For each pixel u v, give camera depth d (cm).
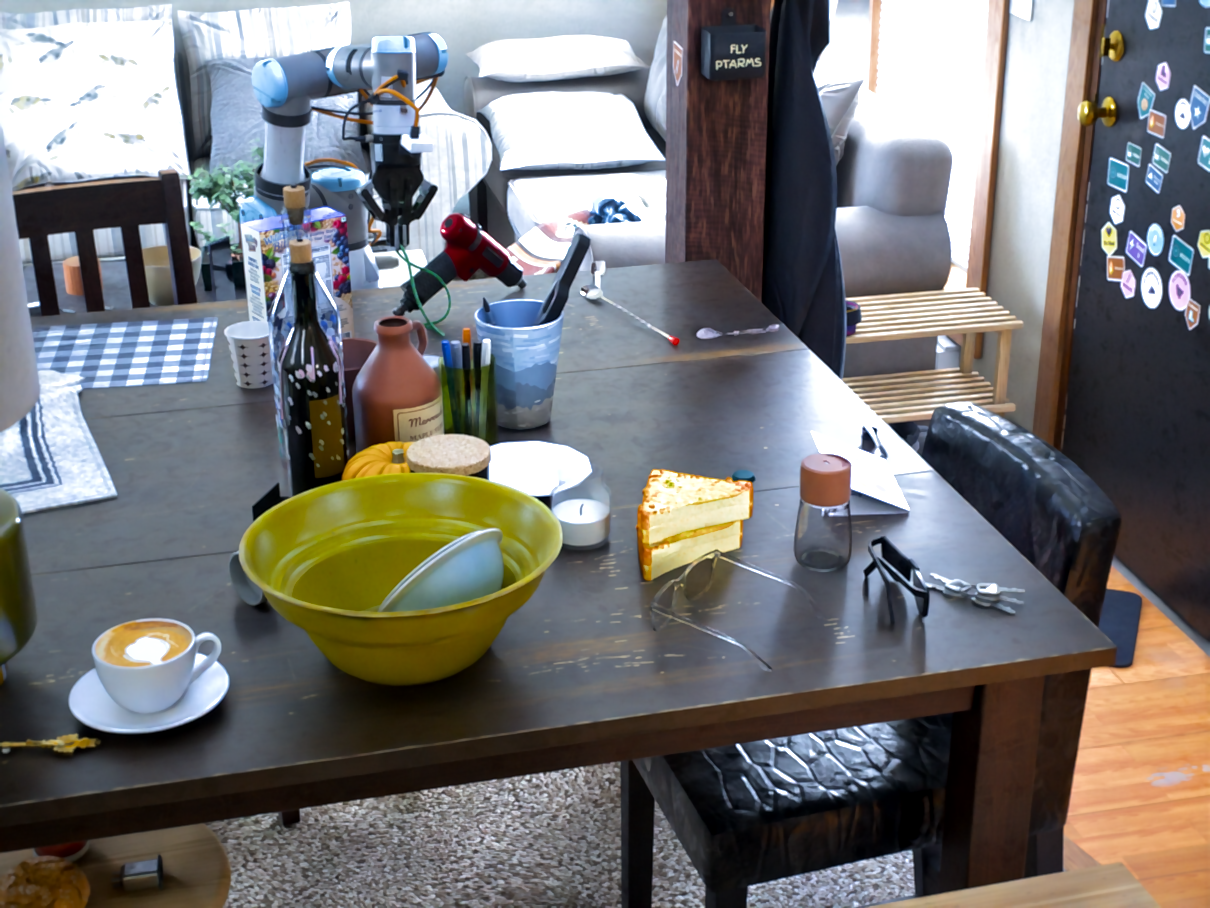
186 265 309.6
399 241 265.3
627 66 570.9
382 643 167.1
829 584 195.8
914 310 413.8
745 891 206.8
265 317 257.2
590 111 546.4
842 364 318.8
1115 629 368.2
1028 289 427.4
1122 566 394.8
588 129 531.7
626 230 419.4
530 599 193.1
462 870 297.3
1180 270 359.0
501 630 186.9
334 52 266.1
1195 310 354.8
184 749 166.7
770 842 203.9
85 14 549.7
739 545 203.8
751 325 273.4
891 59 505.9
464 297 286.8
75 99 530.8
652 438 233.5
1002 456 219.6
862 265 426.2
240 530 209.3
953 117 467.6
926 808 209.7
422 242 526.8
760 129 297.6
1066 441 415.9
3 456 227.0
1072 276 404.4
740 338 268.1
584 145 528.0
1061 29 398.4
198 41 555.0
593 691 175.6
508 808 313.5
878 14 511.5
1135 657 359.3
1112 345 389.7
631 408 243.1
